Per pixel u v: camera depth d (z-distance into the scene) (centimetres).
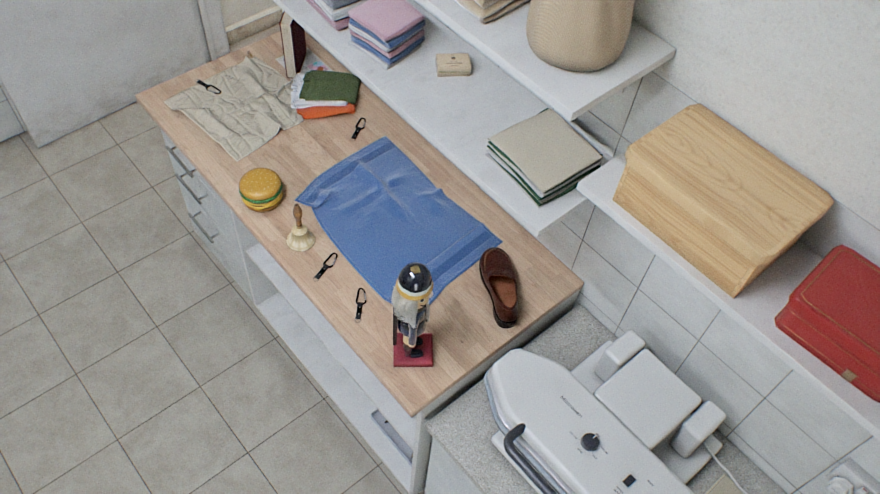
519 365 184.0
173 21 346.6
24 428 263.3
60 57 318.7
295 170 228.7
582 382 198.7
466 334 198.3
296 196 222.6
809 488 181.2
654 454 188.0
